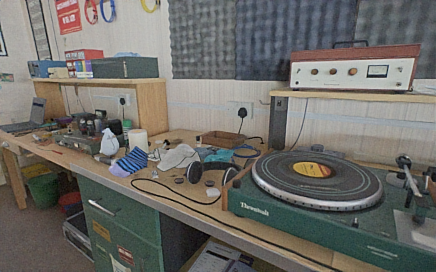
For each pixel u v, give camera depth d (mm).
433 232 397
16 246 1636
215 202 647
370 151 942
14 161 2153
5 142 1698
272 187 520
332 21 899
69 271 1420
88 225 1047
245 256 911
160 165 884
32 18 2390
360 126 941
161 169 865
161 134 1366
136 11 1514
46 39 2323
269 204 498
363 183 522
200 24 1235
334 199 461
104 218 931
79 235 1507
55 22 2150
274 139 930
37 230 1799
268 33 1044
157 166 881
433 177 736
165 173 839
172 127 1581
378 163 889
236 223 557
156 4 1340
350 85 707
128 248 872
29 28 2500
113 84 1720
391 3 779
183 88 1440
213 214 593
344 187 507
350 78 703
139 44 1572
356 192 485
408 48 613
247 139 1162
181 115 1505
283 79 1044
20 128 1772
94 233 1029
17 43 2515
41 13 2253
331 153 916
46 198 2065
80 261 1495
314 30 932
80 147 1209
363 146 952
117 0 1593
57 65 1970
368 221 430
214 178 793
